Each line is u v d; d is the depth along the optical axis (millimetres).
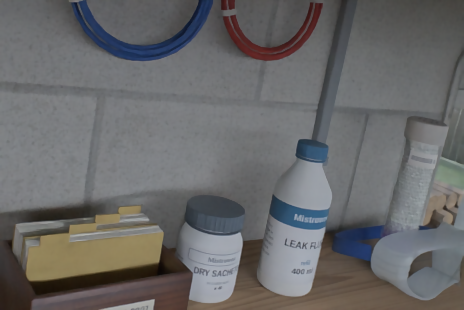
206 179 668
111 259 488
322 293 616
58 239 453
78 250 466
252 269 644
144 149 613
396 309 610
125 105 587
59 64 539
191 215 547
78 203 588
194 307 542
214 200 578
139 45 544
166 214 651
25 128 538
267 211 734
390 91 799
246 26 641
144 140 610
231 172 685
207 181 670
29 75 527
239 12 631
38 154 551
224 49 633
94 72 559
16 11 506
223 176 680
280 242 586
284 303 580
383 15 752
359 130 787
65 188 576
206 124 647
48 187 566
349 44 733
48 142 553
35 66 527
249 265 653
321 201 575
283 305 576
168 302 477
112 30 558
